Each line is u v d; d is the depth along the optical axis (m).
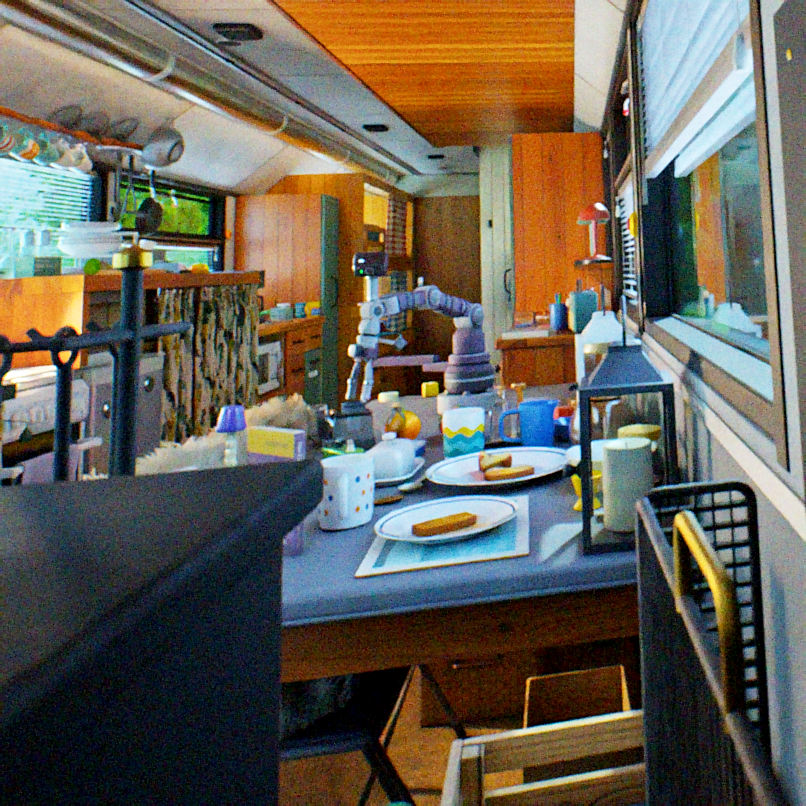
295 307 5.371
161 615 0.208
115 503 0.289
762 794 0.231
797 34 0.546
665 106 1.577
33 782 0.176
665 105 1.566
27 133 3.330
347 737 1.239
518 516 1.252
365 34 2.441
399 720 2.116
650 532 0.464
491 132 4.267
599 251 3.722
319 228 5.561
